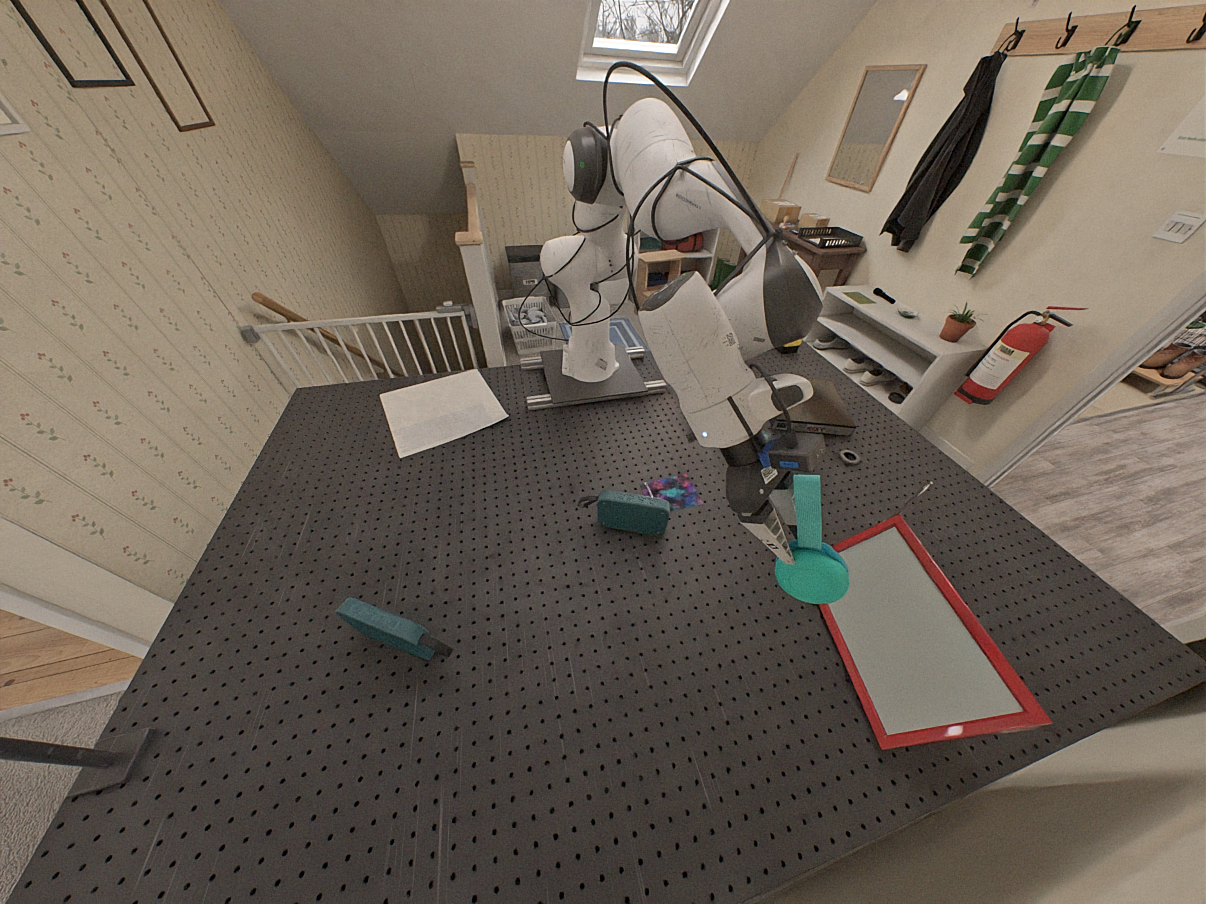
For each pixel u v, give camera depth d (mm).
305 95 2175
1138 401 2706
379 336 2992
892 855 866
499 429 1021
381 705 565
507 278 3374
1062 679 632
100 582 903
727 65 2388
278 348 1672
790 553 455
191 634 624
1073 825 683
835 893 792
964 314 1815
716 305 370
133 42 1202
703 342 362
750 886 452
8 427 758
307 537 762
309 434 975
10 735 1125
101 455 914
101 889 429
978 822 857
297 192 2085
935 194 1935
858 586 663
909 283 2202
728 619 680
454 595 690
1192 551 1787
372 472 892
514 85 2308
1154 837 560
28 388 799
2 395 757
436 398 1105
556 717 564
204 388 1247
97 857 446
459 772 515
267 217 1762
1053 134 1515
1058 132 1477
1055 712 596
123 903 423
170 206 1233
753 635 661
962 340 1923
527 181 2920
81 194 972
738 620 679
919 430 2274
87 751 473
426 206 3403
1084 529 1854
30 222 853
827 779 526
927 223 2059
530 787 507
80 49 1030
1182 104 1262
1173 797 644
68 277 910
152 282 1127
